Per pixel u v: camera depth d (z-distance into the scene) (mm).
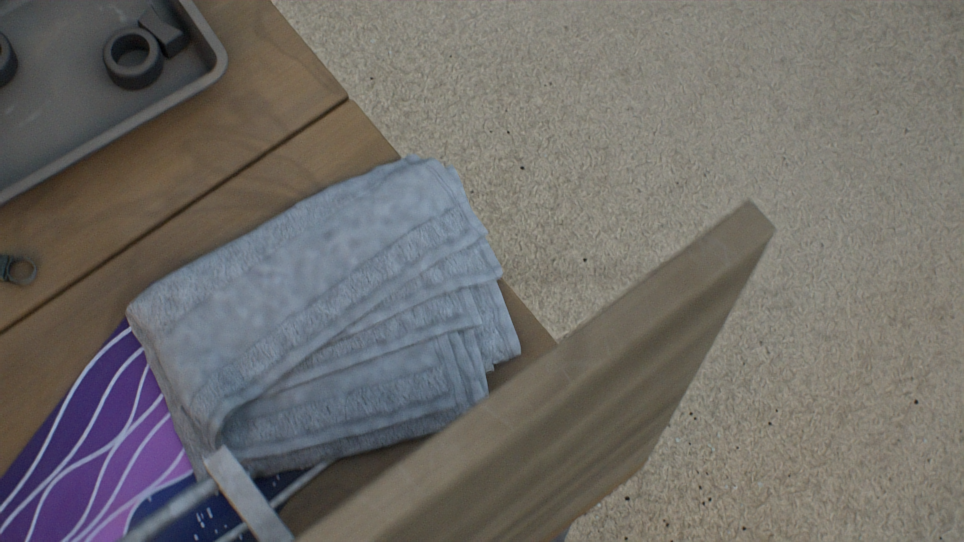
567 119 1927
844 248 1876
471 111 1926
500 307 969
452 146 1907
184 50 1035
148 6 1047
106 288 972
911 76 1971
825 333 1834
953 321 1846
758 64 1968
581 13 1986
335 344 938
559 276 1848
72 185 998
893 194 1906
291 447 915
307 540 558
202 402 899
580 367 587
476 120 1922
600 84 1948
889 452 1781
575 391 594
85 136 1008
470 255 974
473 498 634
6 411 939
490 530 741
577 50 1965
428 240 959
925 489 1766
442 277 955
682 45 1974
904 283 1862
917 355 1827
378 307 945
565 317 1828
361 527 560
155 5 1047
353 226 961
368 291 944
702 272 604
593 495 910
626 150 1914
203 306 932
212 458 621
